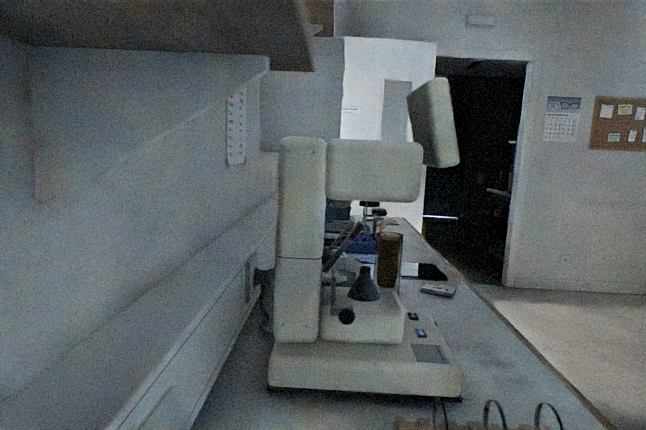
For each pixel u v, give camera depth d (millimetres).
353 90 3394
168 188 680
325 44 1415
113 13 253
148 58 351
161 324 503
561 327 3243
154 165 622
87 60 353
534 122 3939
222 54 349
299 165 591
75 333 447
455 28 3835
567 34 3809
